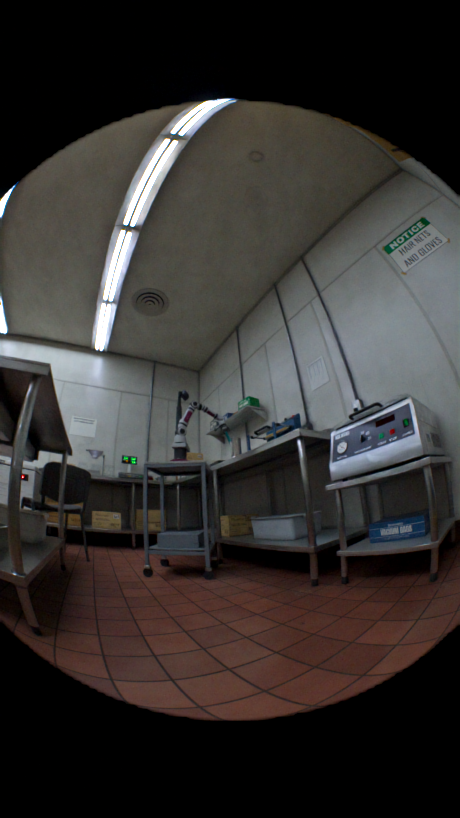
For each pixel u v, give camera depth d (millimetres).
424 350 1285
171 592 1075
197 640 549
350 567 1215
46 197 1227
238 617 750
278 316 2837
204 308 3345
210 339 4004
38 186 983
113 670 270
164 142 1060
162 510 1927
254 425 2937
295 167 1452
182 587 1180
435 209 928
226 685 283
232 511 3034
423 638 220
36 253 1897
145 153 1186
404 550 740
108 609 714
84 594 820
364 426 1129
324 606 737
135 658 375
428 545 650
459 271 945
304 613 710
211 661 413
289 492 2238
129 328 3552
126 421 3748
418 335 1327
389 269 1523
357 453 1090
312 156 1282
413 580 678
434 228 1031
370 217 1630
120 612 711
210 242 2357
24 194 946
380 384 1592
